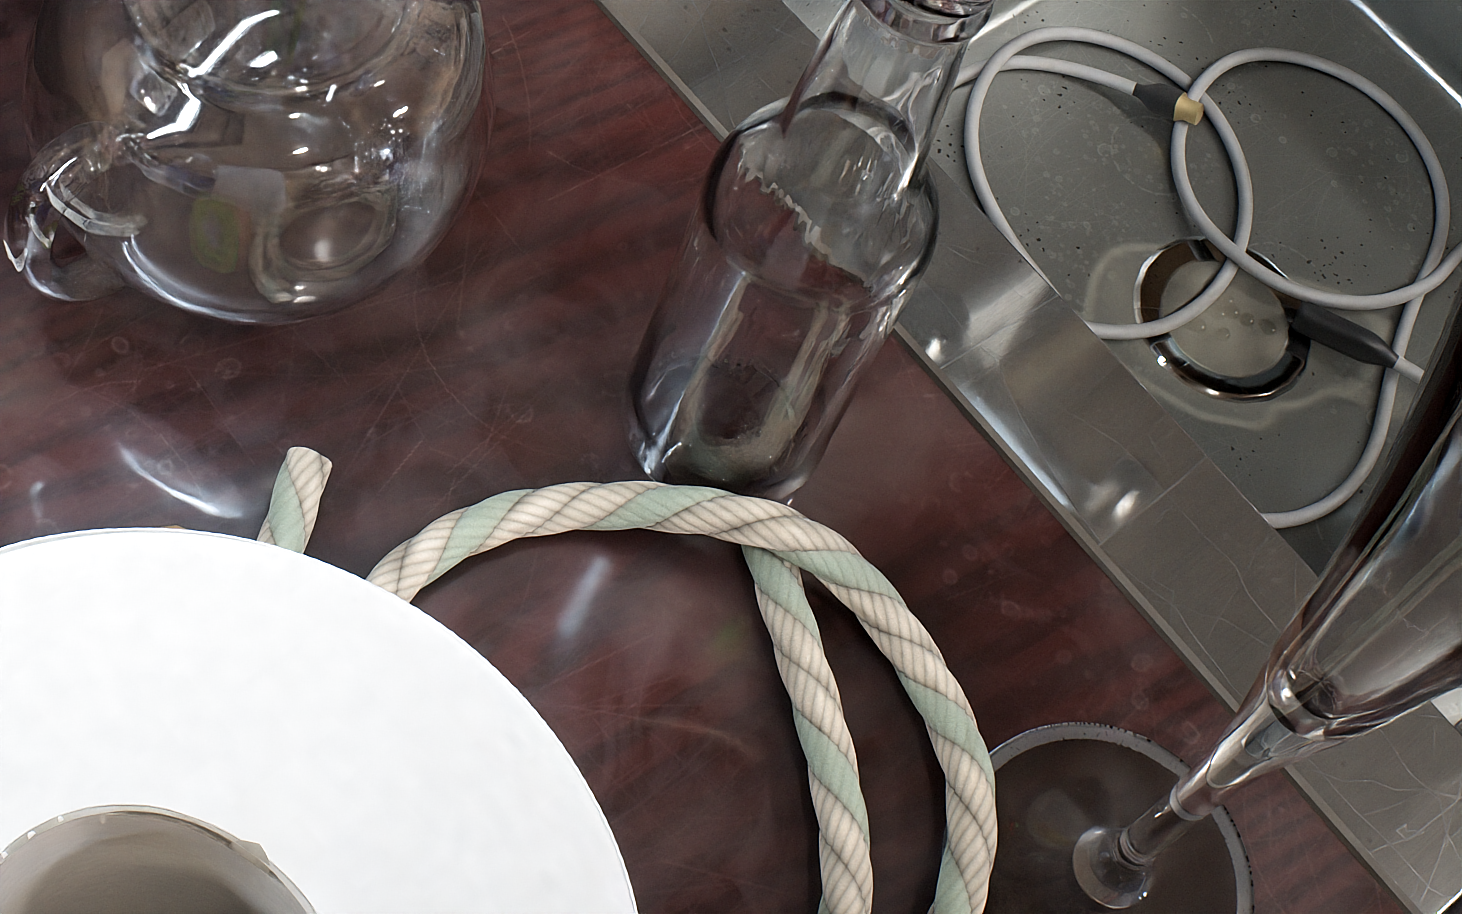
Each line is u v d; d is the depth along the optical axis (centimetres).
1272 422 76.3
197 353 57.4
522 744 31.0
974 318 59.5
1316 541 73.7
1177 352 77.7
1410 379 77.7
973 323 59.4
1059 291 79.0
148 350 57.4
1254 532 56.2
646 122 62.5
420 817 30.3
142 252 59.0
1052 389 58.4
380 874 29.8
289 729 30.9
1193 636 54.4
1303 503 74.5
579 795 30.6
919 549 55.5
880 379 58.2
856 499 56.2
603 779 51.5
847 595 53.1
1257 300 79.2
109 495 55.0
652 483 54.6
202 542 32.5
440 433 56.6
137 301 58.2
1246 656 54.2
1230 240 79.5
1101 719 53.0
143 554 32.3
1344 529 74.0
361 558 54.4
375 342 58.0
